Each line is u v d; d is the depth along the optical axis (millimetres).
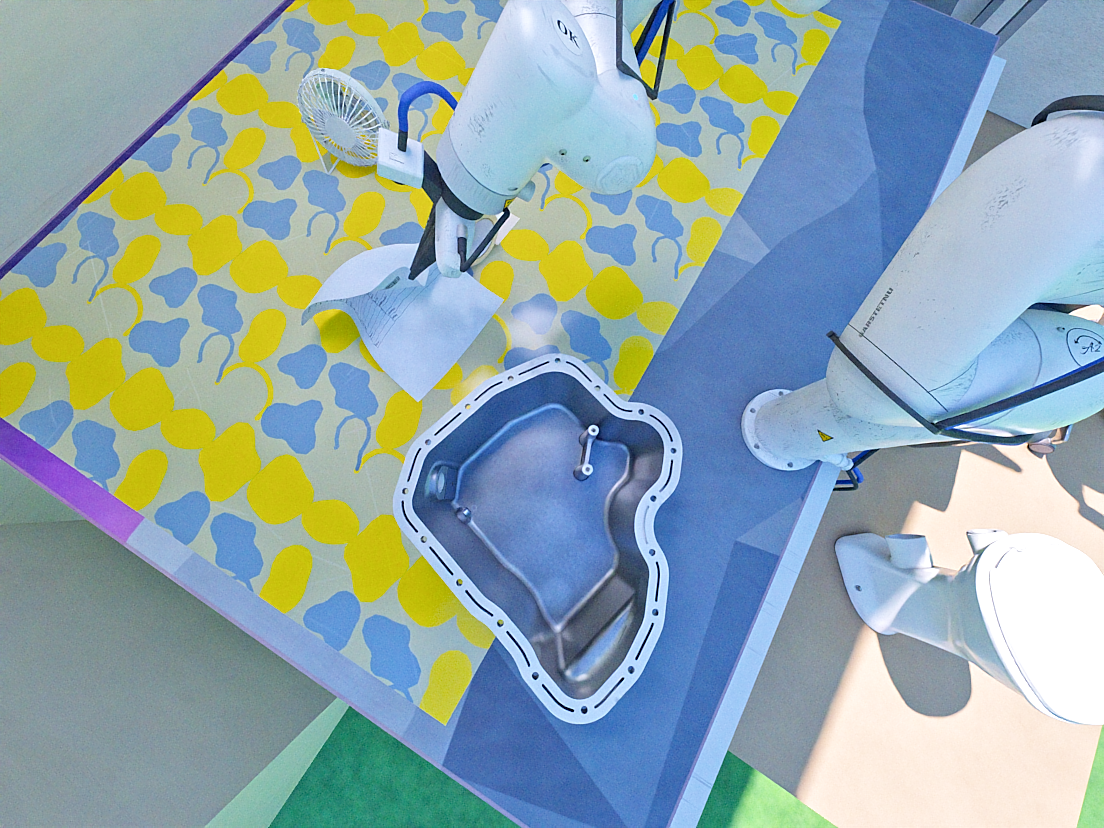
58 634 717
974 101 692
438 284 542
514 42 214
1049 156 176
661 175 635
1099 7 1483
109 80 639
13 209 626
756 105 674
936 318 222
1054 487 1454
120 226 591
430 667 463
